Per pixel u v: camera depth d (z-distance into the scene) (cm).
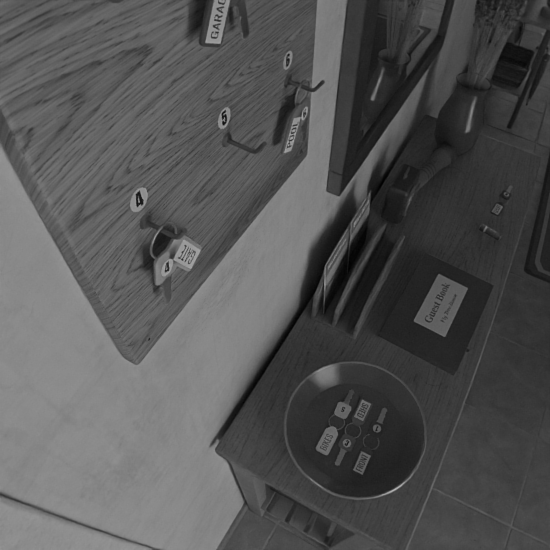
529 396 161.5
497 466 147.4
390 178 108.3
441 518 138.4
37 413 30.6
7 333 25.3
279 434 74.0
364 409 75.6
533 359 170.1
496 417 157.4
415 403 73.3
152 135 27.0
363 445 72.4
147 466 53.2
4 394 26.9
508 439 152.6
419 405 72.9
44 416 31.5
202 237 38.3
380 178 108.7
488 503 140.5
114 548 51.0
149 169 28.2
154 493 59.4
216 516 105.2
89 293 29.2
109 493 46.6
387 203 95.5
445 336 82.2
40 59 18.1
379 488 66.4
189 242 33.5
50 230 24.5
